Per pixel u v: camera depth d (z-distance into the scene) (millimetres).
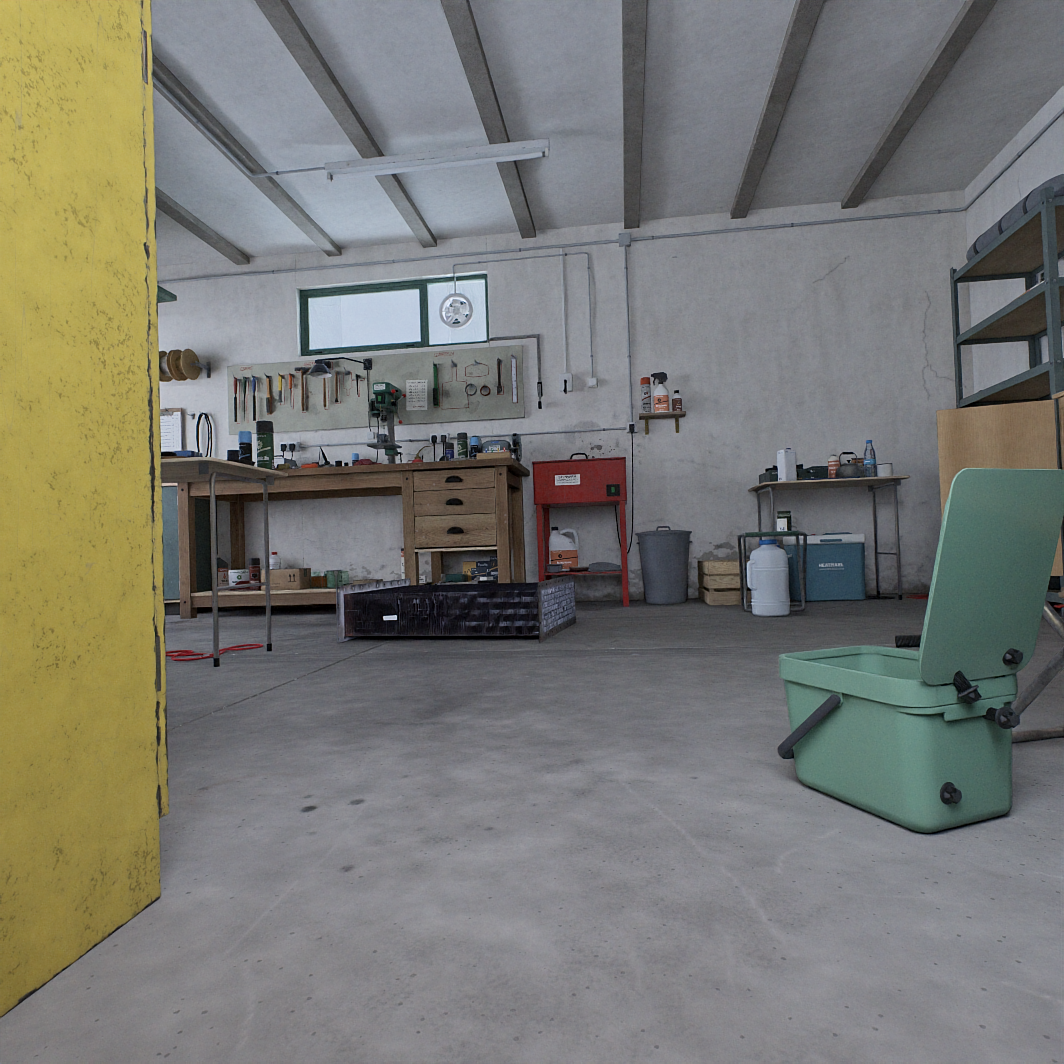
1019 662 845
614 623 3230
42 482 611
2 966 555
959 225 4388
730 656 2183
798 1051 487
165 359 4866
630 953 611
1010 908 663
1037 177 3625
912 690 819
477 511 4087
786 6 2830
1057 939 610
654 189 4250
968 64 3217
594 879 749
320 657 2468
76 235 660
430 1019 534
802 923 649
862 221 4464
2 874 558
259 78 3147
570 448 4683
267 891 748
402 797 1022
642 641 2593
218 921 689
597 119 3534
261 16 2787
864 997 542
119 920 682
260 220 4468
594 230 4689
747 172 3998
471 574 4518
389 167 3743
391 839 873
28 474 597
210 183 4009
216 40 2907
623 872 763
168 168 3841
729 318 4562
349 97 3298
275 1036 521
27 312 602
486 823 914
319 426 4887
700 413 4575
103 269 693
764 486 4127
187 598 4314
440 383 4778
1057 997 534
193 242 4744
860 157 3972
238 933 666
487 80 3139
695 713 1466
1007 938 614
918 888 706
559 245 4696
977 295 4274
